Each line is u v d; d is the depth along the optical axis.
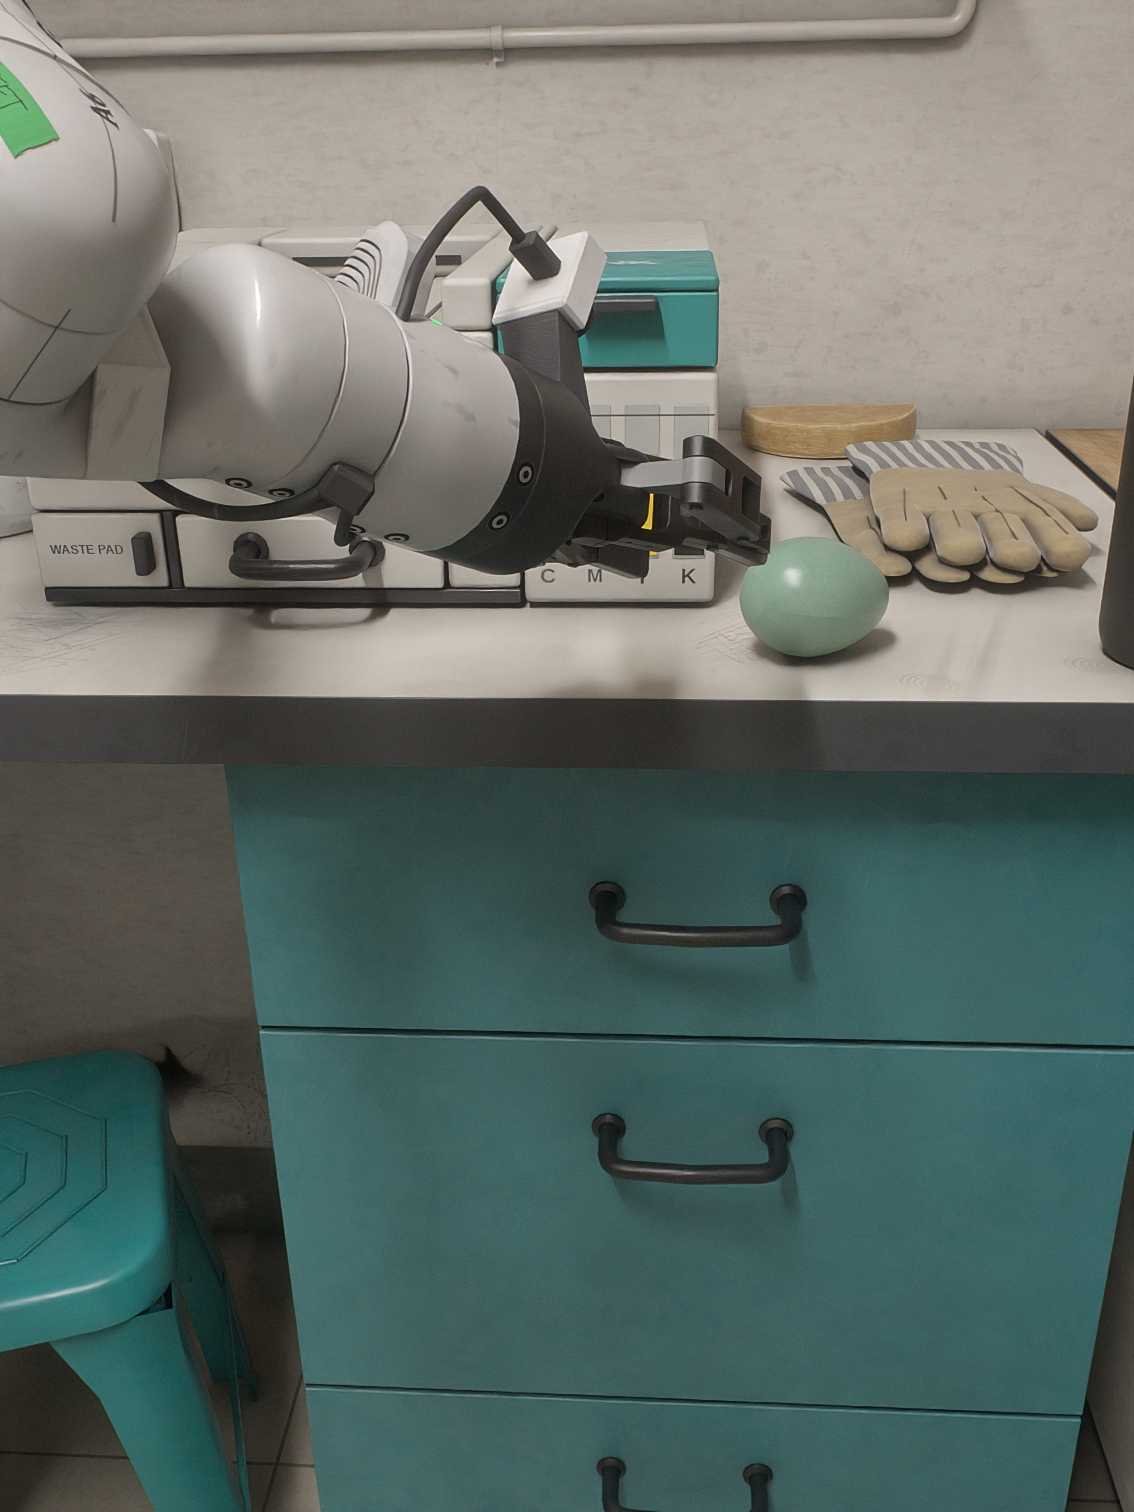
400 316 0.450
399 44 1.100
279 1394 1.422
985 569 0.809
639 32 1.085
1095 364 1.178
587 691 0.688
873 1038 0.797
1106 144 1.110
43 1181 1.064
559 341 0.534
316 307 0.414
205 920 1.460
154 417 0.399
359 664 0.727
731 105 1.116
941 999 0.784
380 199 1.162
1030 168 1.121
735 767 0.690
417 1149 0.851
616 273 0.734
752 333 1.186
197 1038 1.522
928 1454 0.927
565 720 0.685
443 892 0.777
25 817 1.423
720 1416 0.925
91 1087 1.165
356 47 1.103
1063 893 0.752
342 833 0.766
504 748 0.693
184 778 1.393
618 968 0.789
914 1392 0.905
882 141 1.120
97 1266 0.984
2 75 0.330
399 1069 0.828
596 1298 0.890
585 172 1.143
